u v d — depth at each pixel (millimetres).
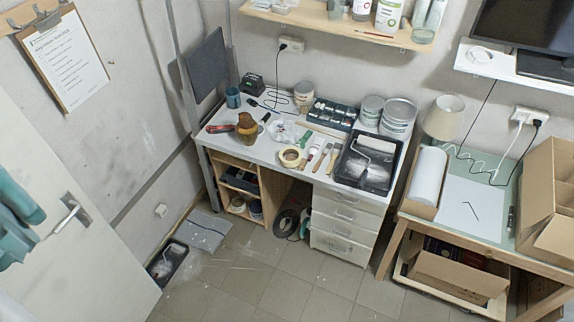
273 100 1957
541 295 1777
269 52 1891
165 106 1868
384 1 1309
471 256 2005
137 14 1514
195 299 2055
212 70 1782
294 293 2065
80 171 1492
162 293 2070
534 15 1159
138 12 1515
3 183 881
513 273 2114
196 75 1671
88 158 1510
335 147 1702
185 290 2091
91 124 1470
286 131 1728
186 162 2218
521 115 1507
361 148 1707
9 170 1024
